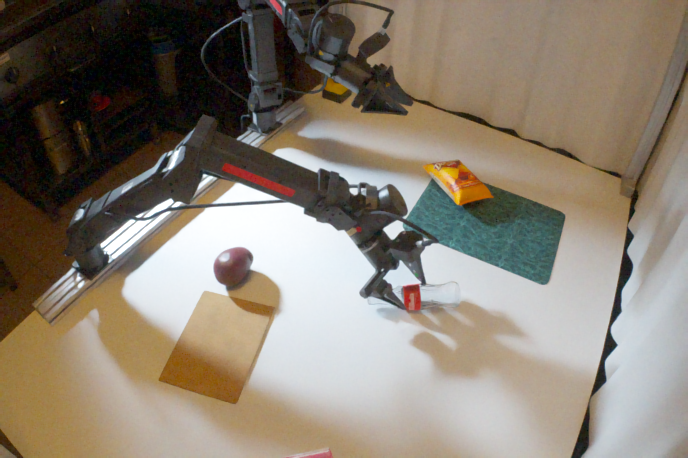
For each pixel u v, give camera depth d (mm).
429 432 746
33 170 1837
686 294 553
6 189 2233
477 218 1121
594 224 1122
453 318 916
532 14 1165
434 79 1444
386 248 855
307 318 907
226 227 1073
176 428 731
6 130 1726
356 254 1029
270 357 842
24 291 1775
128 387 777
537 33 1193
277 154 1274
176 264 988
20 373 766
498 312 927
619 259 1037
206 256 1008
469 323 908
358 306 931
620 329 856
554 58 1197
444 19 1306
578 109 1253
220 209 1114
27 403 724
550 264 1021
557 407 774
